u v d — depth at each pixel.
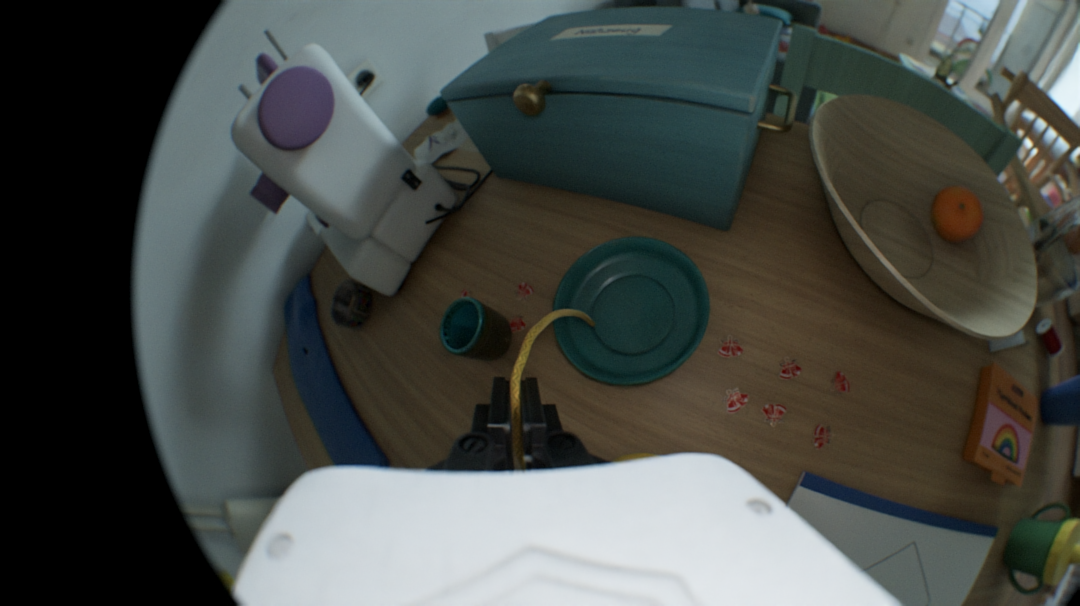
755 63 0.154
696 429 0.205
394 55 0.334
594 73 0.162
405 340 0.259
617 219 0.288
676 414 0.211
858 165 0.257
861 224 0.252
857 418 0.191
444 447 0.210
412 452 0.208
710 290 0.248
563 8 0.650
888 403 0.190
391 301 0.283
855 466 0.175
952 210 0.191
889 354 0.207
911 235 0.241
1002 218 0.165
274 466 0.238
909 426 0.178
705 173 0.211
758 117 0.199
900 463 0.167
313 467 0.194
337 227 0.185
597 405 0.219
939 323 0.208
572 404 0.221
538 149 0.256
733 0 1.190
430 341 0.255
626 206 0.294
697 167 0.208
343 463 0.190
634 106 0.175
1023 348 0.173
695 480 0.051
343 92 0.130
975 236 0.196
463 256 0.293
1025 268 0.133
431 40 0.387
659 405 0.215
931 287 0.207
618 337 0.234
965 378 0.182
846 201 0.249
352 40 0.232
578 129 0.214
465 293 0.272
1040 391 0.145
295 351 0.261
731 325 0.234
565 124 0.212
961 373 0.185
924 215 0.243
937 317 0.135
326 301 0.304
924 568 0.112
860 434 0.185
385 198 0.223
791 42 0.295
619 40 0.188
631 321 0.238
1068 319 0.680
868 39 1.894
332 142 0.143
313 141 0.117
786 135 0.322
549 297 0.261
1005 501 0.112
